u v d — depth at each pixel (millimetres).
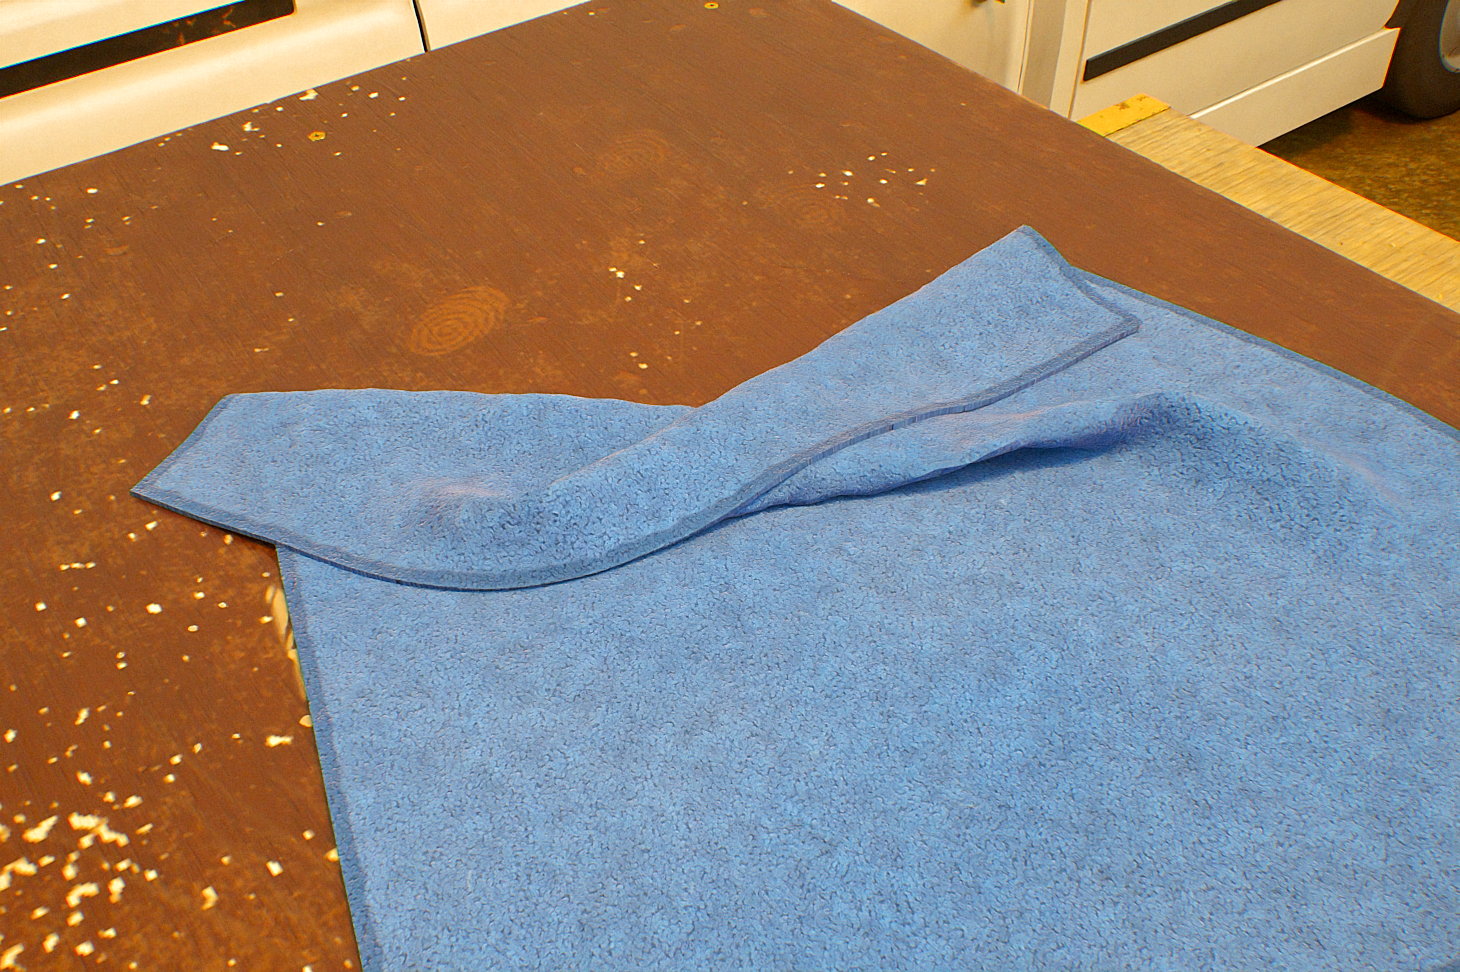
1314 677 374
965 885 331
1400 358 477
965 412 457
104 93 1572
